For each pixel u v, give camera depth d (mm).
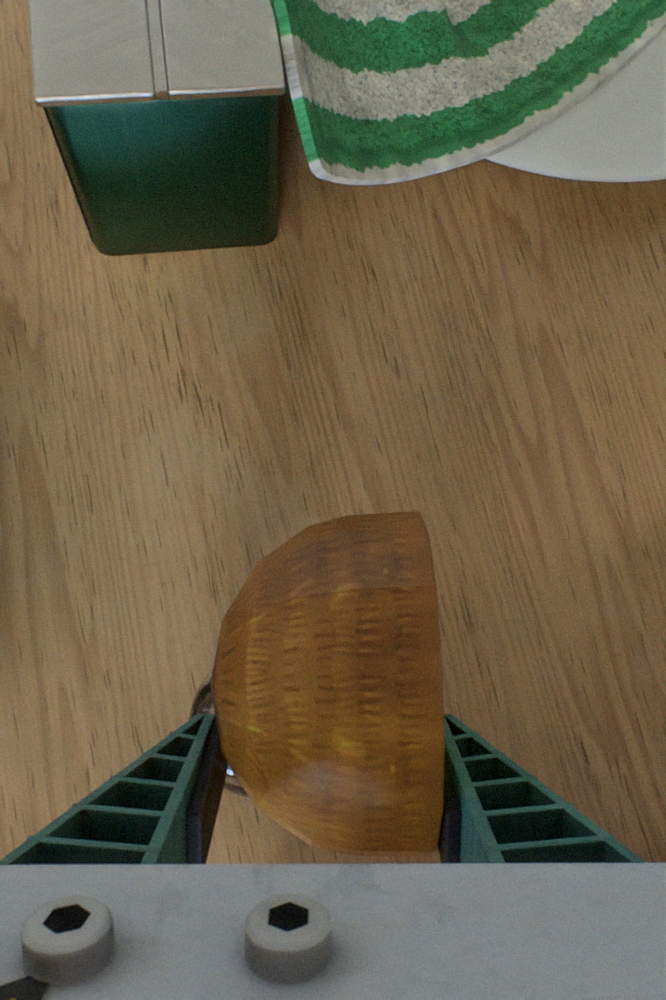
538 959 60
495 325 345
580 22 369
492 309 347
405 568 126
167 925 63
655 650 320
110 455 319
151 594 308
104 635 303
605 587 324
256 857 290
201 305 336
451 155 326
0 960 59
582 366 345
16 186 341
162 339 331
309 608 123
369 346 338
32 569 306
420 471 328
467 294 348
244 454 323
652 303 354
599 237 359
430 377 338
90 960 58
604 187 365
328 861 292
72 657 300
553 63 358
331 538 132
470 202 358
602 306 352
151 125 268
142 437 321
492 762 132
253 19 262
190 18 261
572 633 318
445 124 329
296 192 352
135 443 321
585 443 337
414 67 329
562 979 59
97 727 296
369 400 333
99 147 274
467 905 66
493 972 59
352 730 118
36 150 345
